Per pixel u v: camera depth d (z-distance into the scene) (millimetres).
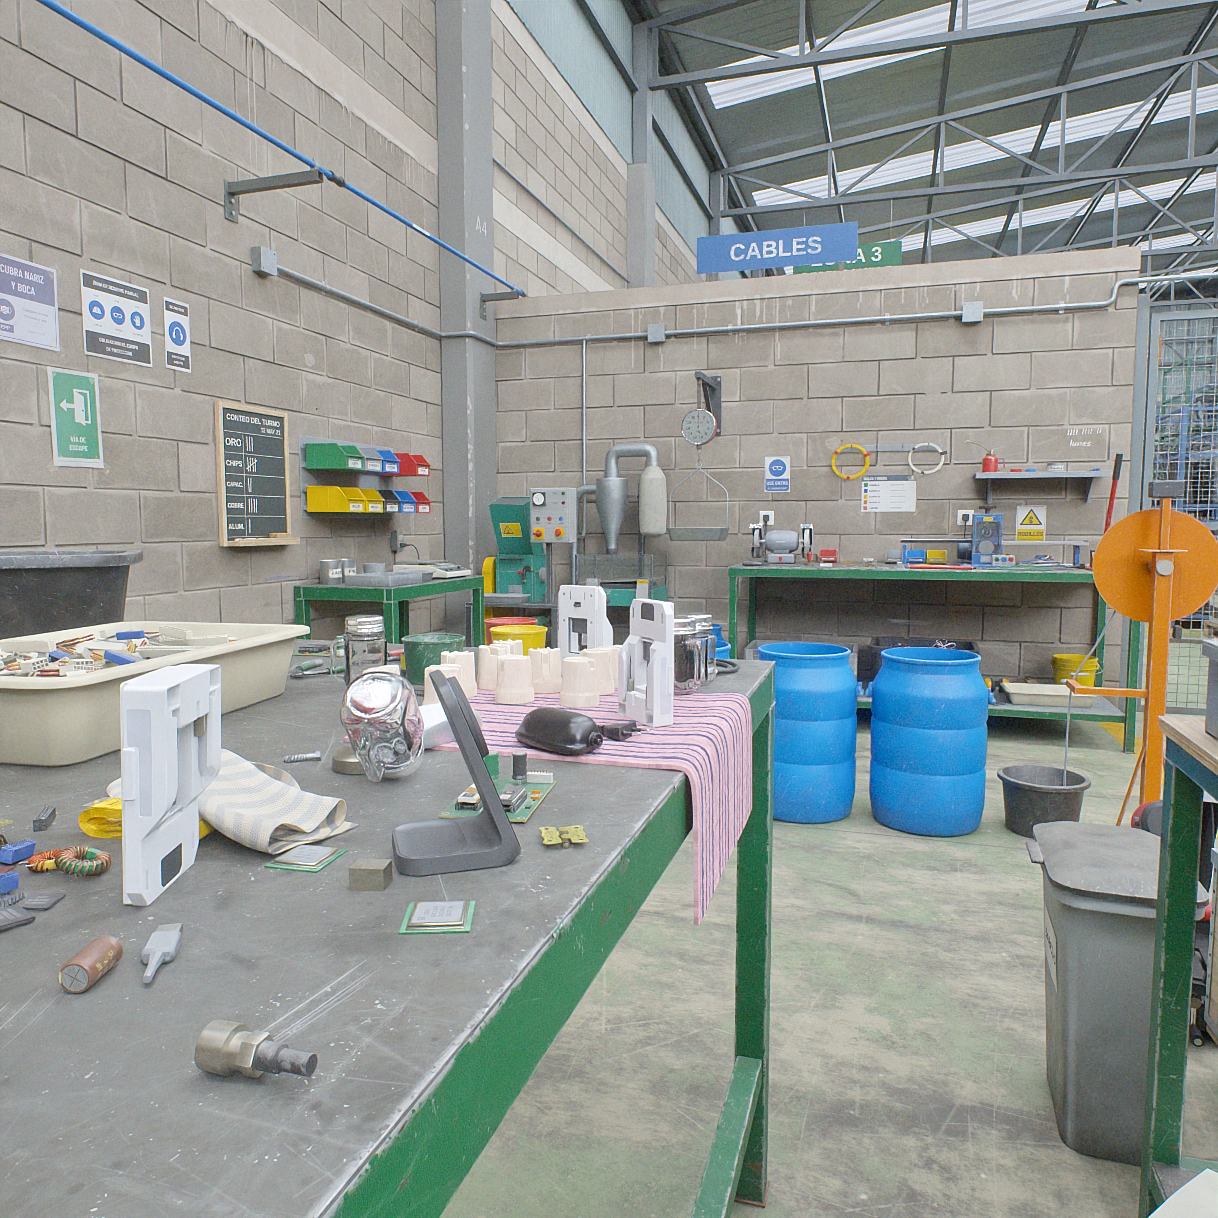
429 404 5397
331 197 4412
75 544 3075
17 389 2851
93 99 3090
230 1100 336
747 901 1387
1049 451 4855
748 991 1398
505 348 5776
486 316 5638
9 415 2827
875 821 3249
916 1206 1419
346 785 739
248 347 3871
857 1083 1732
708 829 825
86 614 1234
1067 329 4777
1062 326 4783
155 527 3407
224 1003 404
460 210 5385
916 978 2131
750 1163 1421
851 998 2042
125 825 493
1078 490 4827
